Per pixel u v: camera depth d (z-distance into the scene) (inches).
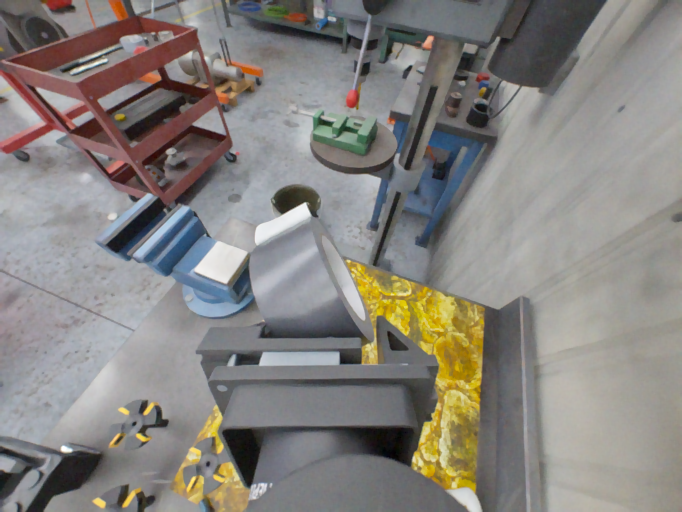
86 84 42.89
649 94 16.89
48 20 55.74
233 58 129.05
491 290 29.12
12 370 48.31
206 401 17.86
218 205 74.37
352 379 4.56
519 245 26.48
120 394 17.76
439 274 54.56
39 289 57.22
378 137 35.73
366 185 83.29
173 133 60.87
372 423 4.02
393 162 34.73
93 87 43.89
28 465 12.04
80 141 55.30
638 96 17.75
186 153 78.07
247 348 5.17
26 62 46.29
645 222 14.28
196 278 18.41
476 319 22.46
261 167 84.78
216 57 99.63
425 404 4.93
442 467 16.64
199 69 100.78
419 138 30.07
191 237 19.61
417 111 28.40
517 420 16.36
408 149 32.09
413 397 4.82
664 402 10.77
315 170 85.73
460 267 42.42
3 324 52.69
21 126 88.37
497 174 40.19
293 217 7.85
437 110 27.85
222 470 15.85
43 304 55.46
